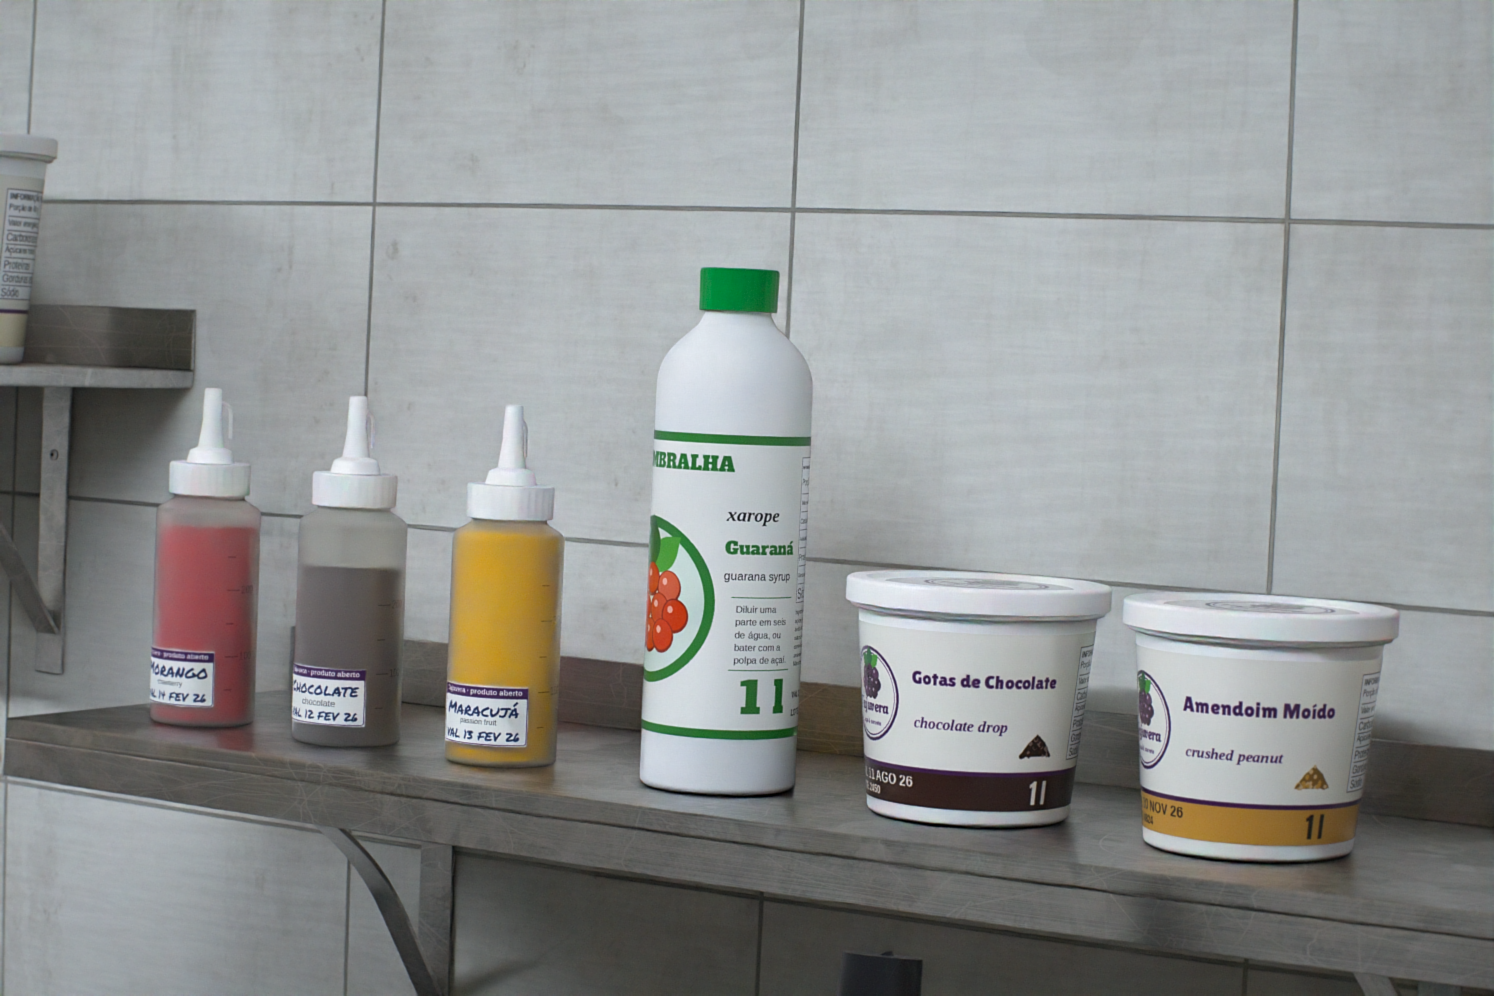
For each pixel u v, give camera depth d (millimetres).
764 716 1607
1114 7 1702
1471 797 1602
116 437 2078
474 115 1923
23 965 2134
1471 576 1605
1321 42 1641
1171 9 1685
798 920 1816
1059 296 1723
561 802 1583
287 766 1674
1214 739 1450
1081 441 1718
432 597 1946
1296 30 1648
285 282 2001
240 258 2020
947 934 1766
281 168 2001
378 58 1960
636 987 1874
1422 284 1616
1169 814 1471
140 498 2068
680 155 1847
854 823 1533
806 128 1803
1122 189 1702
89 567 2093
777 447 1600
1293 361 1654
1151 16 1691
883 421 1781
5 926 2142
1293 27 1649
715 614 1598
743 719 1602
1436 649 1615
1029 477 1735
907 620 1528
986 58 1743
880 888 1490
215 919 2042
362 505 1727
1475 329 1601
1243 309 1668
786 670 1615
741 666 1600
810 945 1812
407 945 1922
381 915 1971
